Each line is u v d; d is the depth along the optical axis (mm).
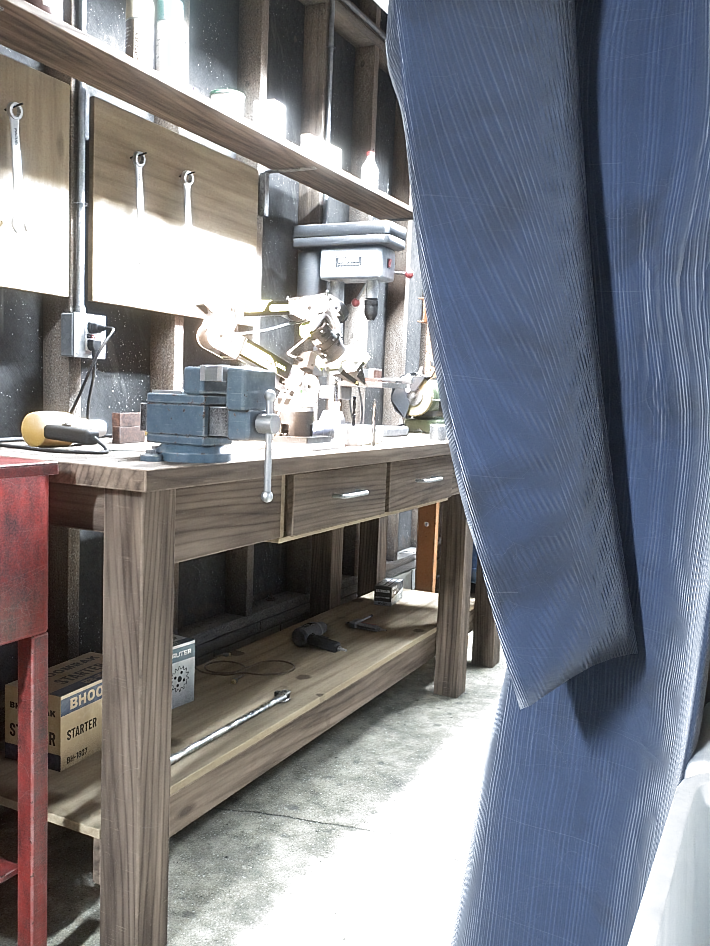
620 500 534
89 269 2162
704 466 479
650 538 522
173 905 1735
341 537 3233
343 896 1789
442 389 707
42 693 1445
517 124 454
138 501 1454
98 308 2333
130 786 1508
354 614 3135
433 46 426
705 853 408
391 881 1852
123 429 1987
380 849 1980
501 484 468
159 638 1517
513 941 591
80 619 2365
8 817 2059
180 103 2164
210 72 2676
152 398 1600
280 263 3119
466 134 441
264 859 1919
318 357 2206
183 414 1570
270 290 3077
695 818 399
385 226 2717
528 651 474
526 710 569
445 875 1883
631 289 512
